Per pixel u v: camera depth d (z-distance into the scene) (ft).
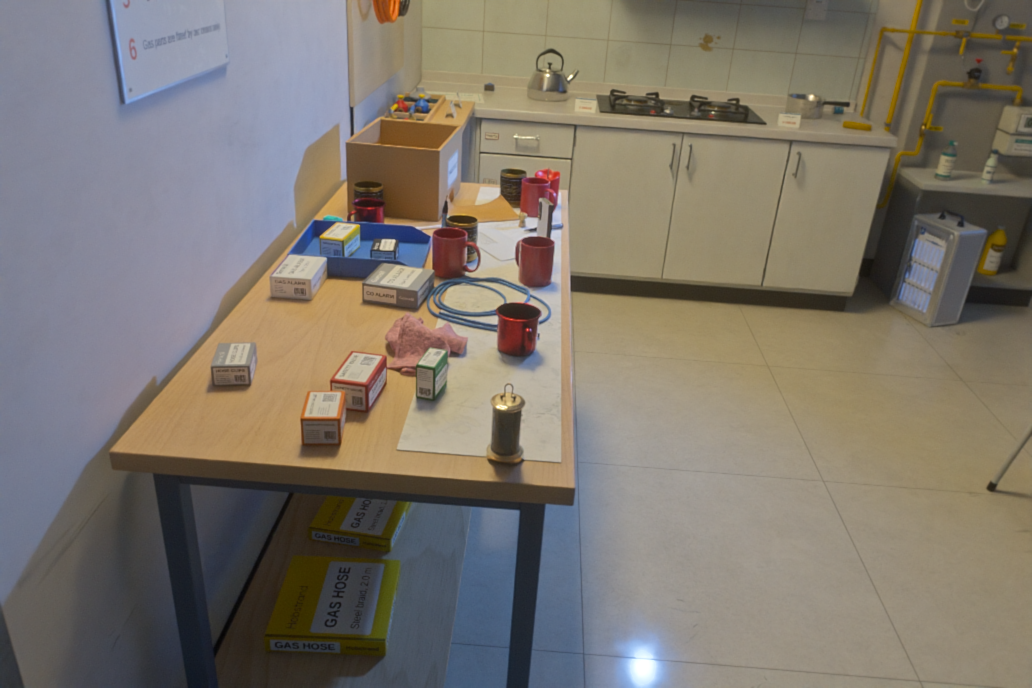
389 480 4.020
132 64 4.067
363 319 5.543
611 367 10.790
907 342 12.077
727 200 12.062
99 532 4.134
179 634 4.728
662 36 12.879
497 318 5.676
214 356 4.679
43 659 3.720
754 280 12.590
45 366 3.563
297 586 5.735
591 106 11.781
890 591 7.293
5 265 3.243
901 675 6.443
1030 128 12.697
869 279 14.348
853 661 6.541
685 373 10.768
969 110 13.118
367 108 9.241
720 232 12.280
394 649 5.455
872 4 12.540
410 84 12.365
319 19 7.318
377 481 4.026
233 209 5.610
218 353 4.714
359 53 8.656
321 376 4.814
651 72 13.123
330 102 7.899
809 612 6.998
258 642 5.437
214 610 5.828
